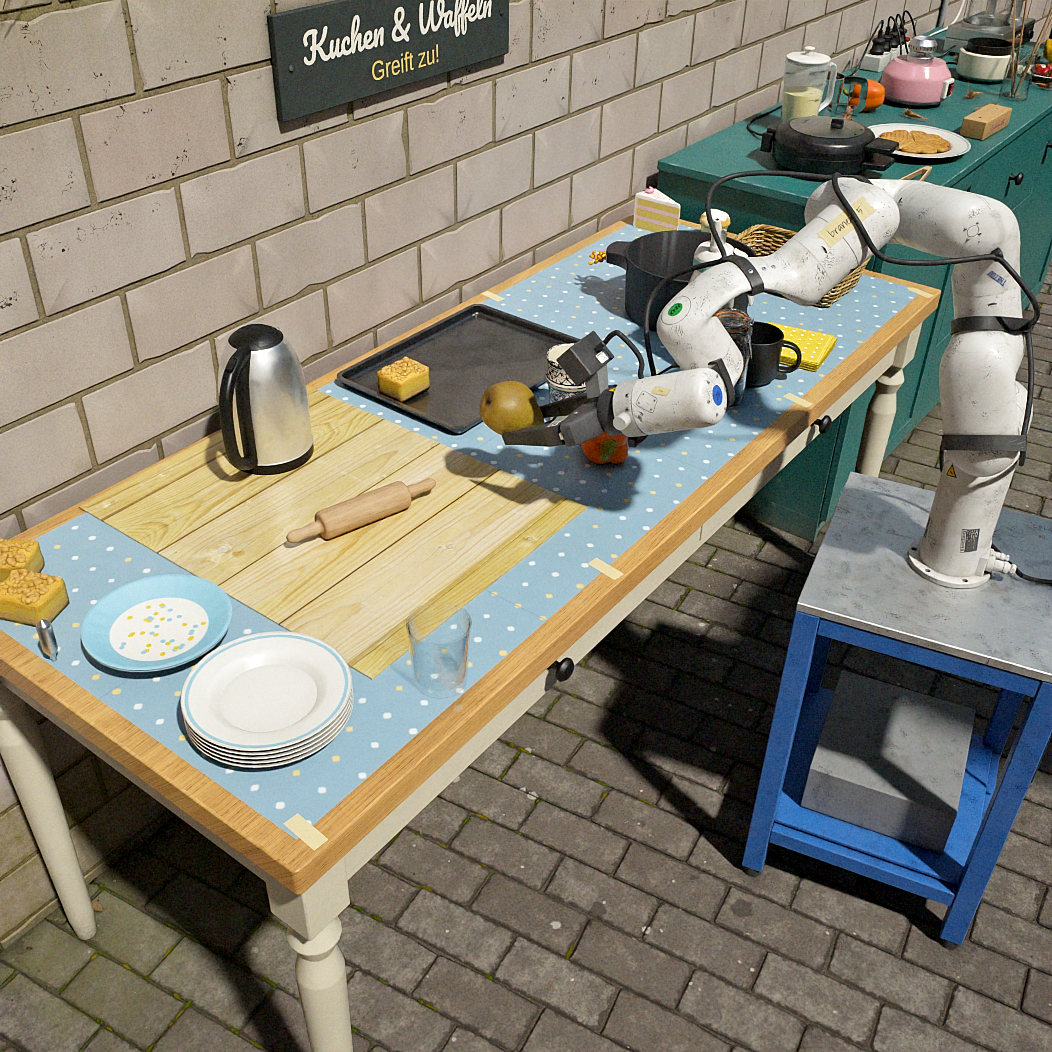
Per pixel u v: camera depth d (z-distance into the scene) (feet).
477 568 4.991
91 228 4.996
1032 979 6.182
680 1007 6.013
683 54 8.495
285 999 6.013
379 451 5.758
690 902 6.545
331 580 4.906
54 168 4.751
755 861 6.606
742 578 8.999
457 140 6.770
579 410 4.916
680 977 6.157
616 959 6.238
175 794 4.017
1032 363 4.899
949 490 5.401
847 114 9.212
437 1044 5.828
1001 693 6.679
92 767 6.252
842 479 9.141
